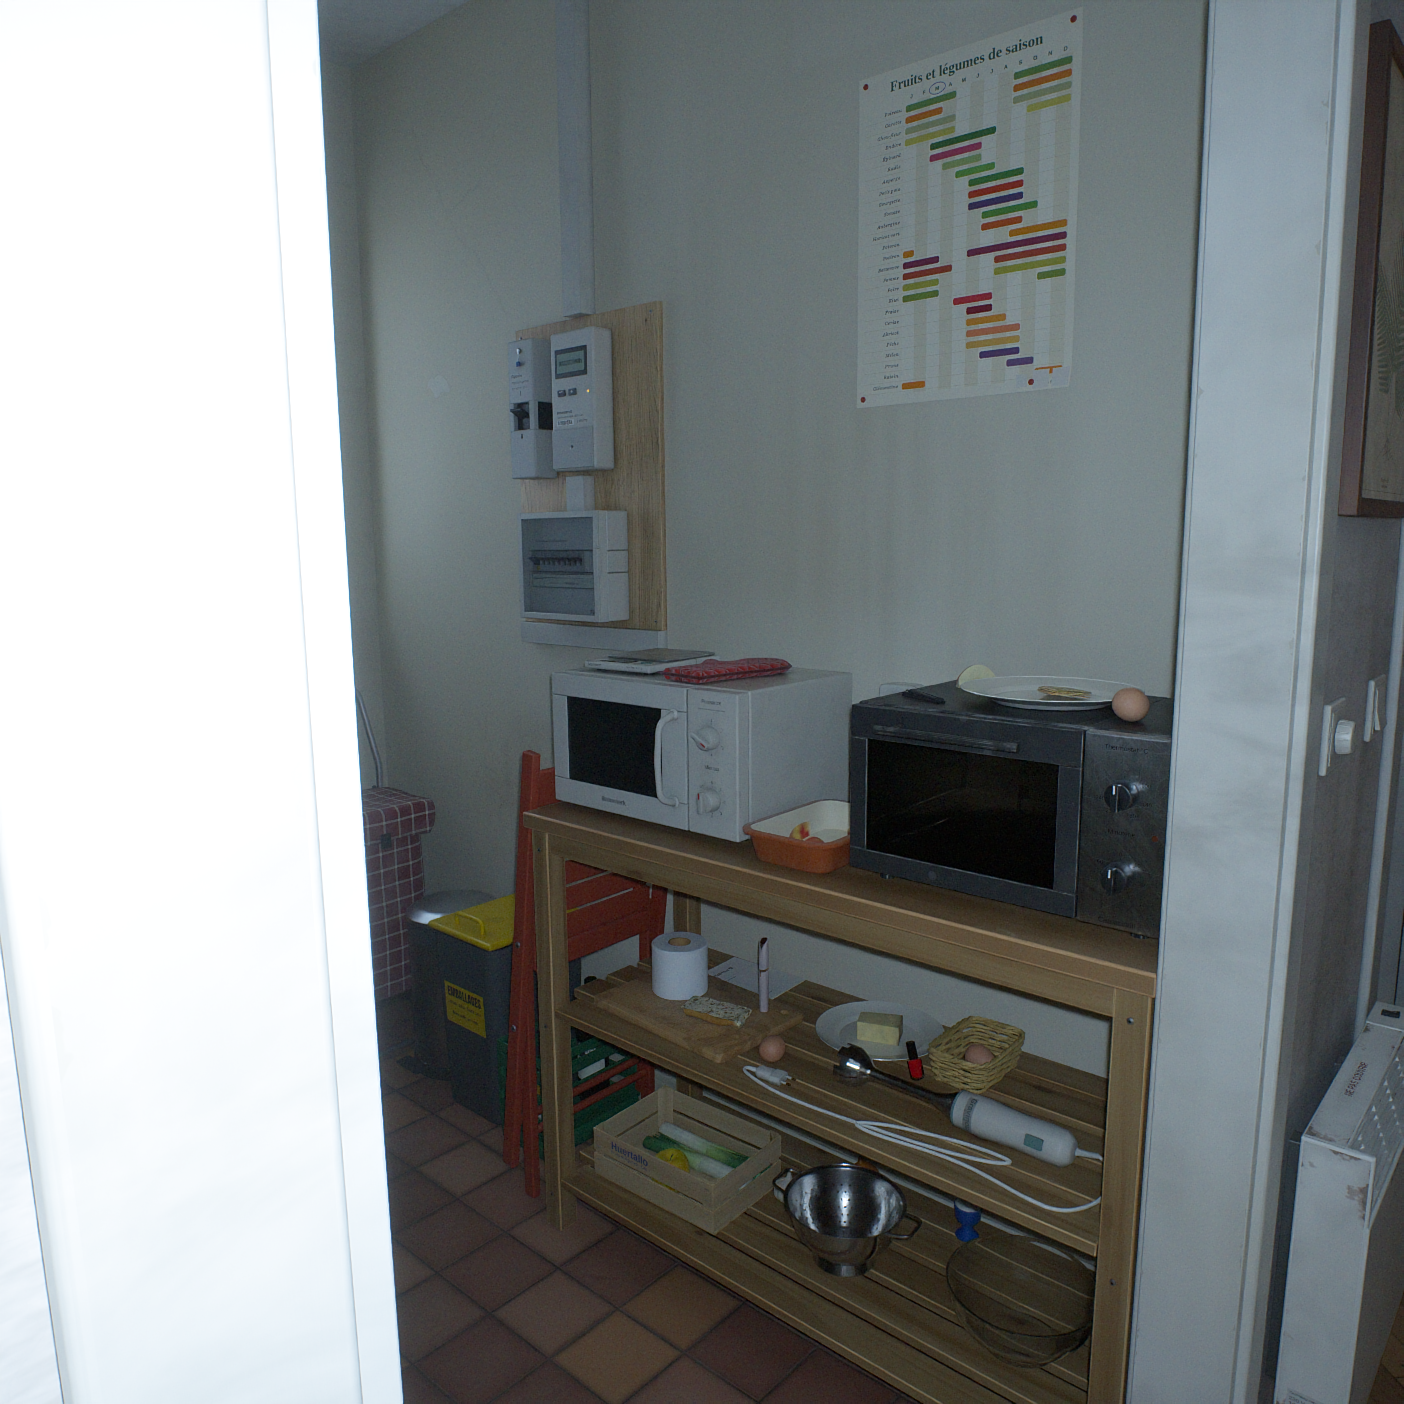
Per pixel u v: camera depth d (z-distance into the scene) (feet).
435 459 9.208
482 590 8.986
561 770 6.499
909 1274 5.838
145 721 0.749
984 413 5.781
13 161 0.654
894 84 5.878
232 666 0.792
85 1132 0.743
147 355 0.726
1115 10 5.061
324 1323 0.904
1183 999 3.785
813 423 6.538
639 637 7.650
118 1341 0.773
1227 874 3.632
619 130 7.308
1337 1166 3.848
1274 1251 4.223
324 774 0.900
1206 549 3.550
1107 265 5.245
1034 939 4.343
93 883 0.733
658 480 7.398
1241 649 3.515
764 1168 6.539
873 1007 6.435
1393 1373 5.515
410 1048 9.319
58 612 0.700
